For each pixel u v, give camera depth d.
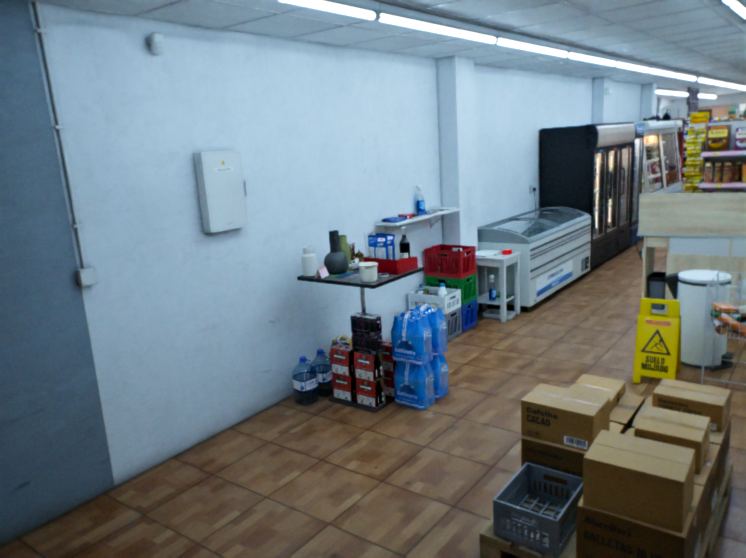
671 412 2.752
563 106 8.611
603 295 6.835
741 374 4.498
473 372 4.839
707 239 5.362
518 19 4.191
